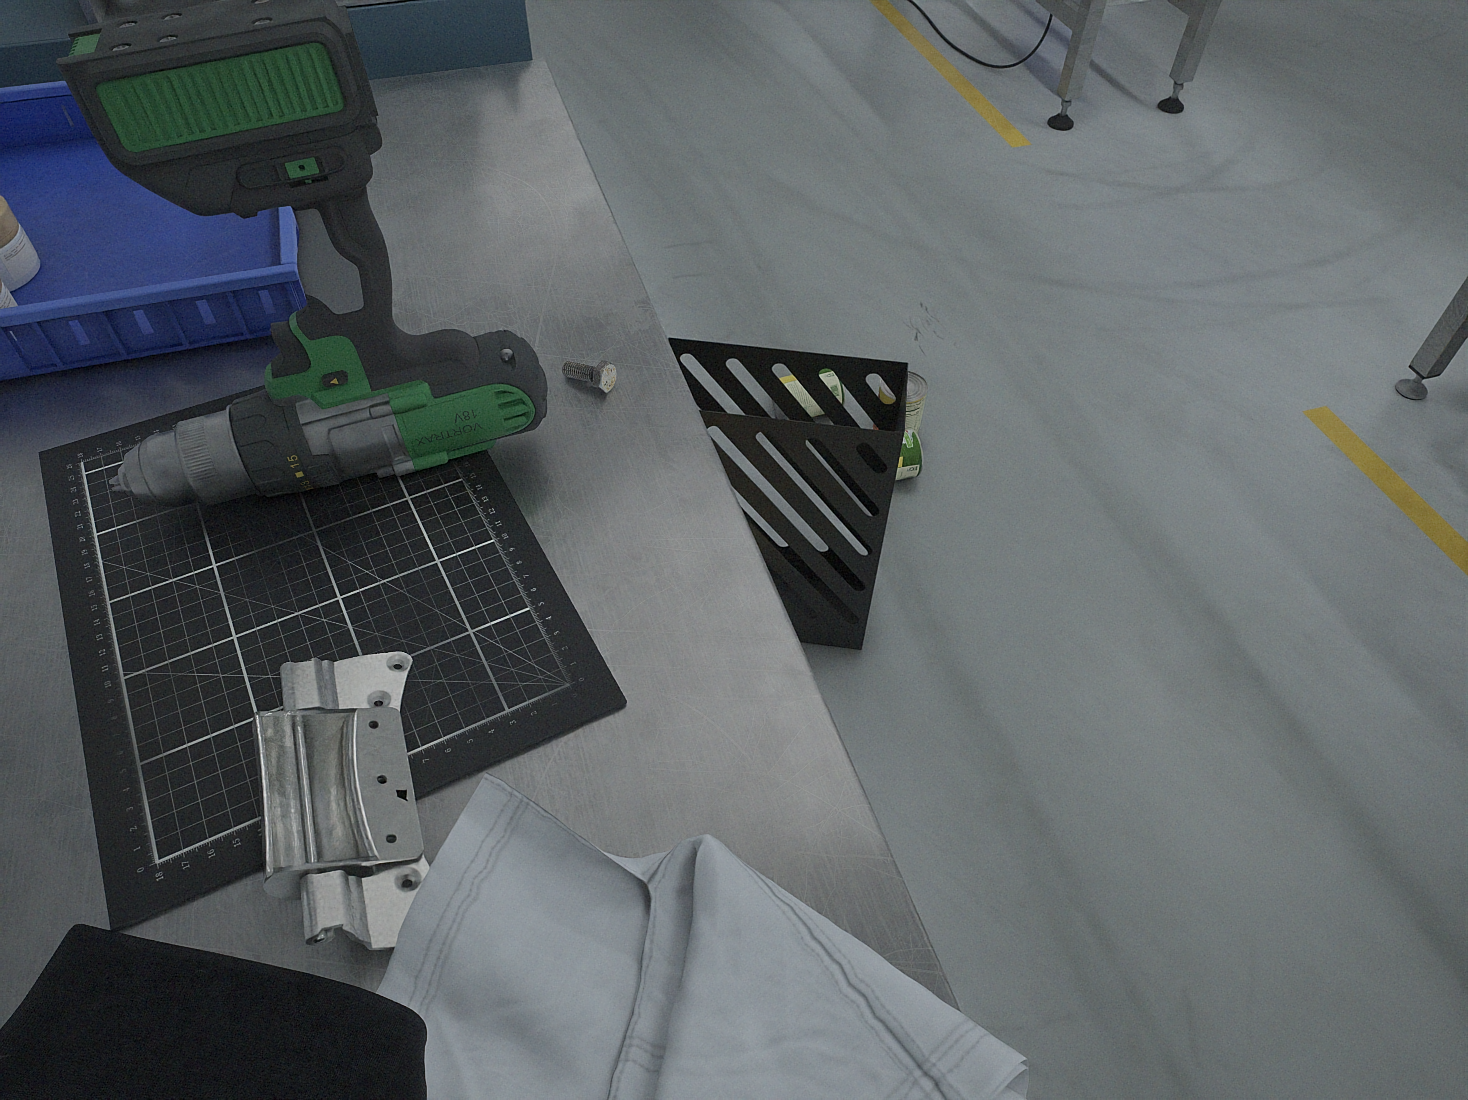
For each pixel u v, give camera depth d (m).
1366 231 2.100
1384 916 1.164
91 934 0.393
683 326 1.862
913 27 2.720
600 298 0.668
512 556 0.518
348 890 0.387
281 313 0.627
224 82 0.391
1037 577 1.485
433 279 0.679
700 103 2.425
